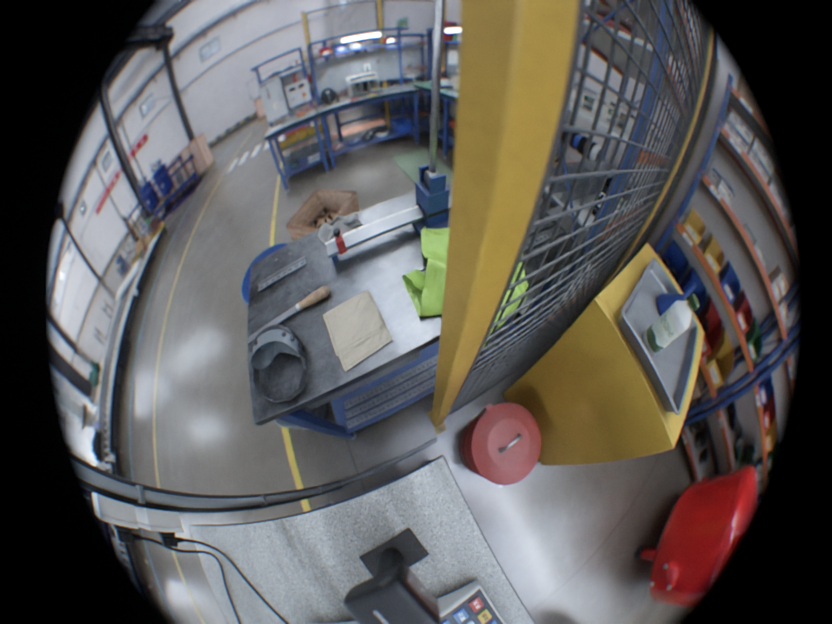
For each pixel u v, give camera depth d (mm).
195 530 163
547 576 615
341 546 236
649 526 544
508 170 112
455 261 209
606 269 743
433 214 681
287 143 2551
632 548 510
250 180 2966
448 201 669
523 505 888
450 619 137
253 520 765
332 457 1049
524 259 253
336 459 1045
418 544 243
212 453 931
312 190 2413
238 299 1608
